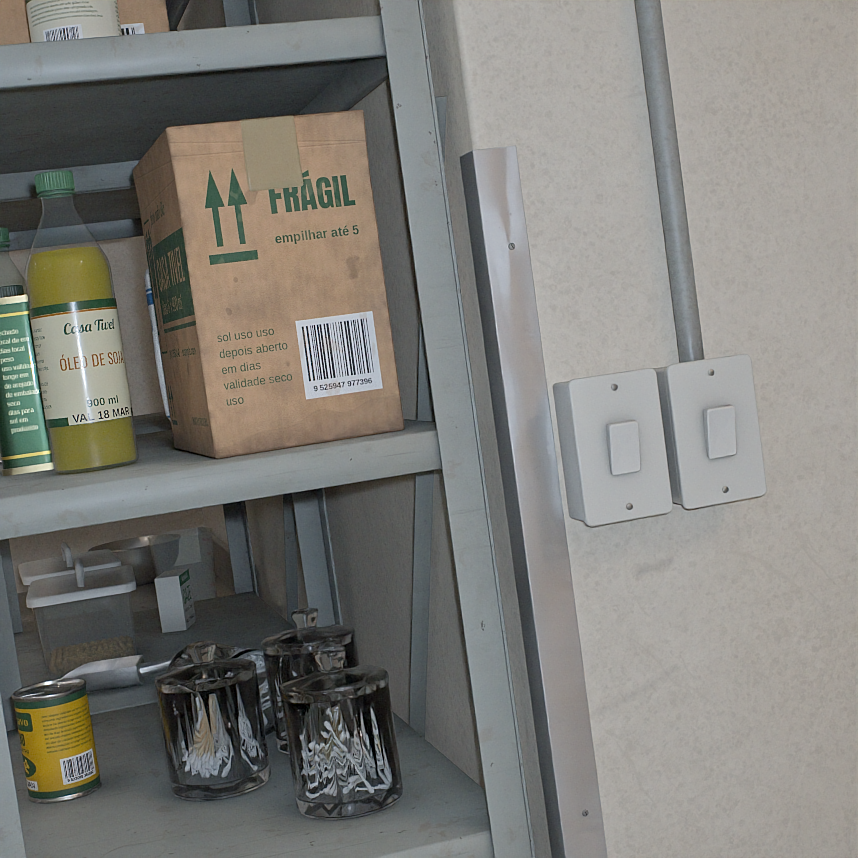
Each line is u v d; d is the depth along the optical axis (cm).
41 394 138.6
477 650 122.6
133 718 180.4
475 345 125.4
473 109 118.1
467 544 122.1
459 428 121.6
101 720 181.5
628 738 123.2
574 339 120.9
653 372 117.9
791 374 126.3
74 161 177.2
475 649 122.5
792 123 125.6
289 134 123.2
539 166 119.6
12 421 138.1
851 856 129.2
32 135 154.2
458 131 121.3
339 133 124.6
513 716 123.7
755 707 126.3
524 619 122.9
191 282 121.1
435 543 147.6
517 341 119.3
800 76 125.7
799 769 127.6
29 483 123.8
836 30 126.5
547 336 120.2
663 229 121.5
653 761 123.9
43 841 137.0
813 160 126.2
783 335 126.0
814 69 126.0
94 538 335.5
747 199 124.7
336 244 124.7
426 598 150.3
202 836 132.4
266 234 122.9
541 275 119.9
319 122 124.0
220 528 314.6
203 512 341.0
